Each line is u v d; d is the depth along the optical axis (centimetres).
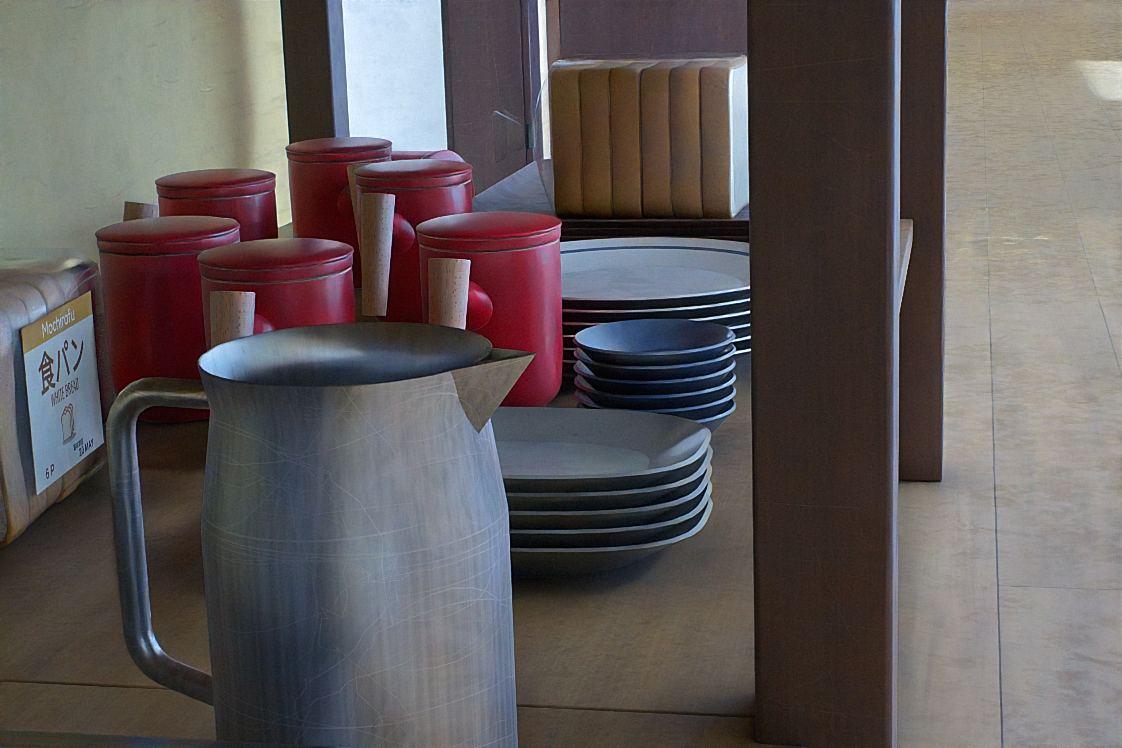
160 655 69.3
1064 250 318.3
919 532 180.3
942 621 158.1
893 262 68.5
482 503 62.7
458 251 117.1
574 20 343.3
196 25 190.0
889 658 71.6
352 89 350.3
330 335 68.3
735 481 106.5
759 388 70.3
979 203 369.2
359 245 157.8
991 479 195.8
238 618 62.1
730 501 103.0
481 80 328.4
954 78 618.5
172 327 120.2
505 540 64.3
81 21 165.5
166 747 58.2
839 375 69.6
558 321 120.4
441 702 62.2
